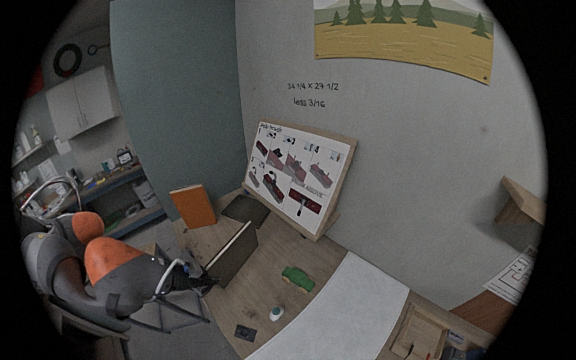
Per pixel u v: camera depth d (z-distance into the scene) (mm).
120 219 1390
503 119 92
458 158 205
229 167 888
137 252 228
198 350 645
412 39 176
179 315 857
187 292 1053
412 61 203
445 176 242
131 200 1711
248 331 330
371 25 221
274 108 599
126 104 389
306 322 363
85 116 775
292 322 366
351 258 549
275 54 469
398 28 183
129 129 437
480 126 142
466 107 155
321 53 352
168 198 678
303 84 451
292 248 614
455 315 216
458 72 138
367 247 509
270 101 599
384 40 222
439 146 235
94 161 1145
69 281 81
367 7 198
